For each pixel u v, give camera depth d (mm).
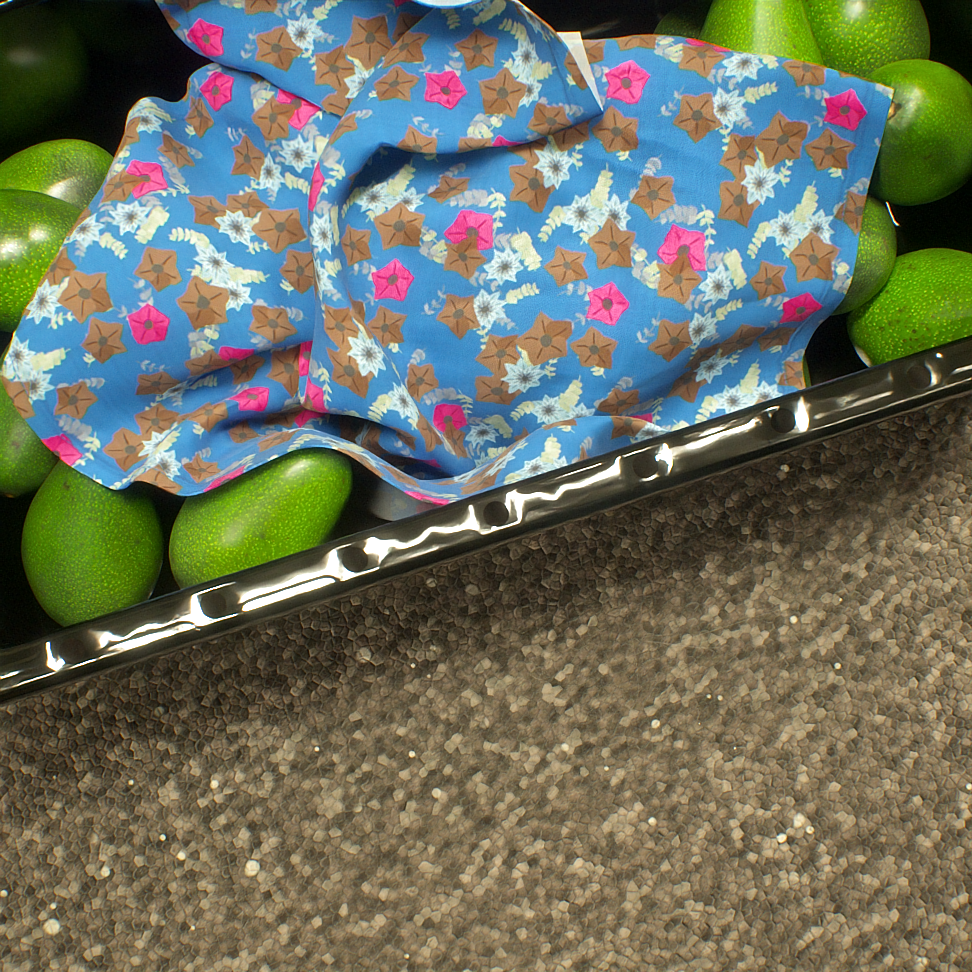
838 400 656
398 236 715
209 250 707
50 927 768
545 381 731
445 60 709
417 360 736
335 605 794
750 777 779
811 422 655
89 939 767
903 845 773
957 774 778
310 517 708
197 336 709
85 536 730
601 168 710
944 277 741
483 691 786
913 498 801
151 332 707
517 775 779
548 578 796
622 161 707
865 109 693
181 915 769
